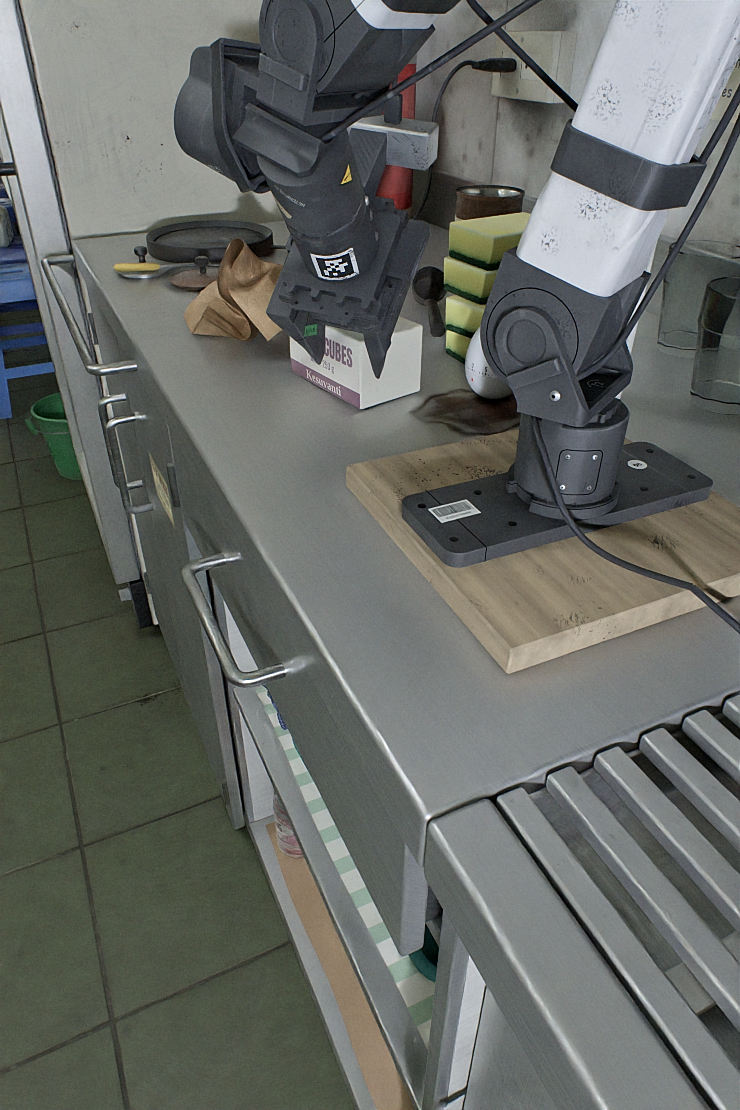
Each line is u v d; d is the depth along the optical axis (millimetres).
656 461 513
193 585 605
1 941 1130
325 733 466
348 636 406
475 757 339
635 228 360
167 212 1236
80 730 1469
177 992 1075
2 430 2548
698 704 369
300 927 1023
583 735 350
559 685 377
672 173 346
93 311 1177
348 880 766
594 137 349
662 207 359
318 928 1021
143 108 1145
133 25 1087
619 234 361
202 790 1355
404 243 568
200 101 467
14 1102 962
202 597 593
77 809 1322
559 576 422
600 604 401
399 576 450
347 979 967
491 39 1033
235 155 460
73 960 1108
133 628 1717
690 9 308
